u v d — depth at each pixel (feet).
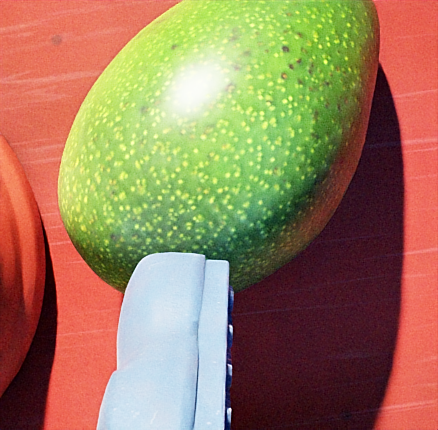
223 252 0.634
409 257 0.800
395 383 0.801
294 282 0.806
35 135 0.817
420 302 0.800
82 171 0.642
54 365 0.817
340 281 0.803
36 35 0.816
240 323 0.808
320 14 0.667
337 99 0.650
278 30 0.643
